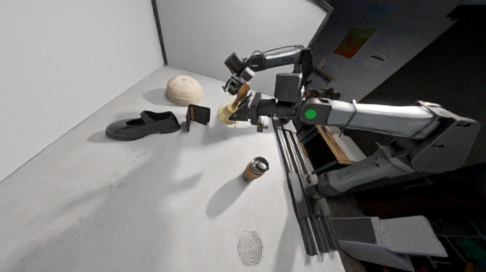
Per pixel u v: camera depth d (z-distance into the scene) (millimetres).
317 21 663
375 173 261
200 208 349
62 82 312
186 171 406
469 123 136
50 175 272
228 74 933
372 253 918
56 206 244
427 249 625
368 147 1115
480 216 858
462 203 906
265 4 606
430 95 771
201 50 786
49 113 298
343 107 226
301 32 710
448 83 698
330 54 1795
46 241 209
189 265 263
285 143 703
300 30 702
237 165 493
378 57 1163
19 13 213
